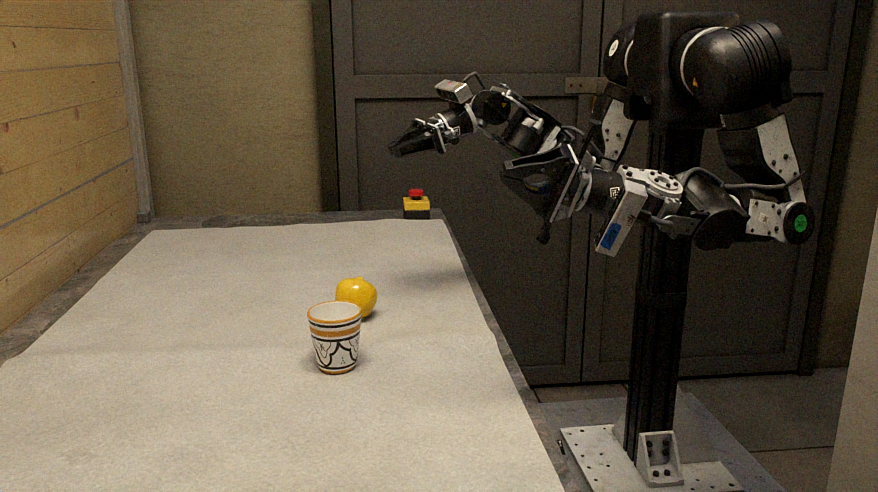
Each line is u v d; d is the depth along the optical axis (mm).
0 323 1117
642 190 754
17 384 950
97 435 827
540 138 1184
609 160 1186
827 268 2380
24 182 1213
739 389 2400
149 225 1786
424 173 2158
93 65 1548
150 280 1360
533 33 2073
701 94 881
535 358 2382
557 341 2373
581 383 2446
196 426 847
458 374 976
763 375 2499
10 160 1168
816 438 2104
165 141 2075
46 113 1308
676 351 1121
